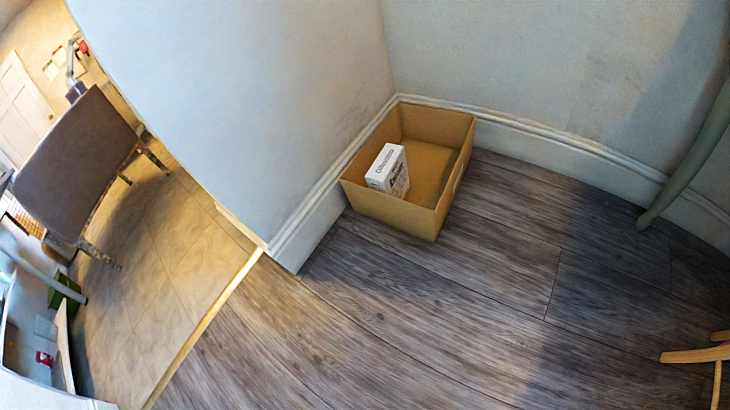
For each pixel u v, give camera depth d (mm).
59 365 368
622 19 210
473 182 656
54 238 946
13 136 740
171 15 223
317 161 587
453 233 583
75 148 629
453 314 466
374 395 401
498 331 412
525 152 620
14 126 726
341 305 547
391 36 619
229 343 539
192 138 326
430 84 679
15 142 780
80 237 652
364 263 600
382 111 734
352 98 613
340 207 701
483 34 465
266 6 334
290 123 481
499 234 543
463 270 519
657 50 182
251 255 701
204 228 842
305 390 434
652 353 201
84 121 664
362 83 624
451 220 606
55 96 1155
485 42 478
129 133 941
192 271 726
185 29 250
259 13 331
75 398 257
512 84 515
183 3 228
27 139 919
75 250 1134
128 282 781
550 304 402
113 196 1441
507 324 414
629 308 301
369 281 567
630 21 197
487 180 647
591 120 420
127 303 707
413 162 758
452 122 668
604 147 428
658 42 169
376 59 636
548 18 334
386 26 600
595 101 382
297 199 572
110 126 818
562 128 499
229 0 280
